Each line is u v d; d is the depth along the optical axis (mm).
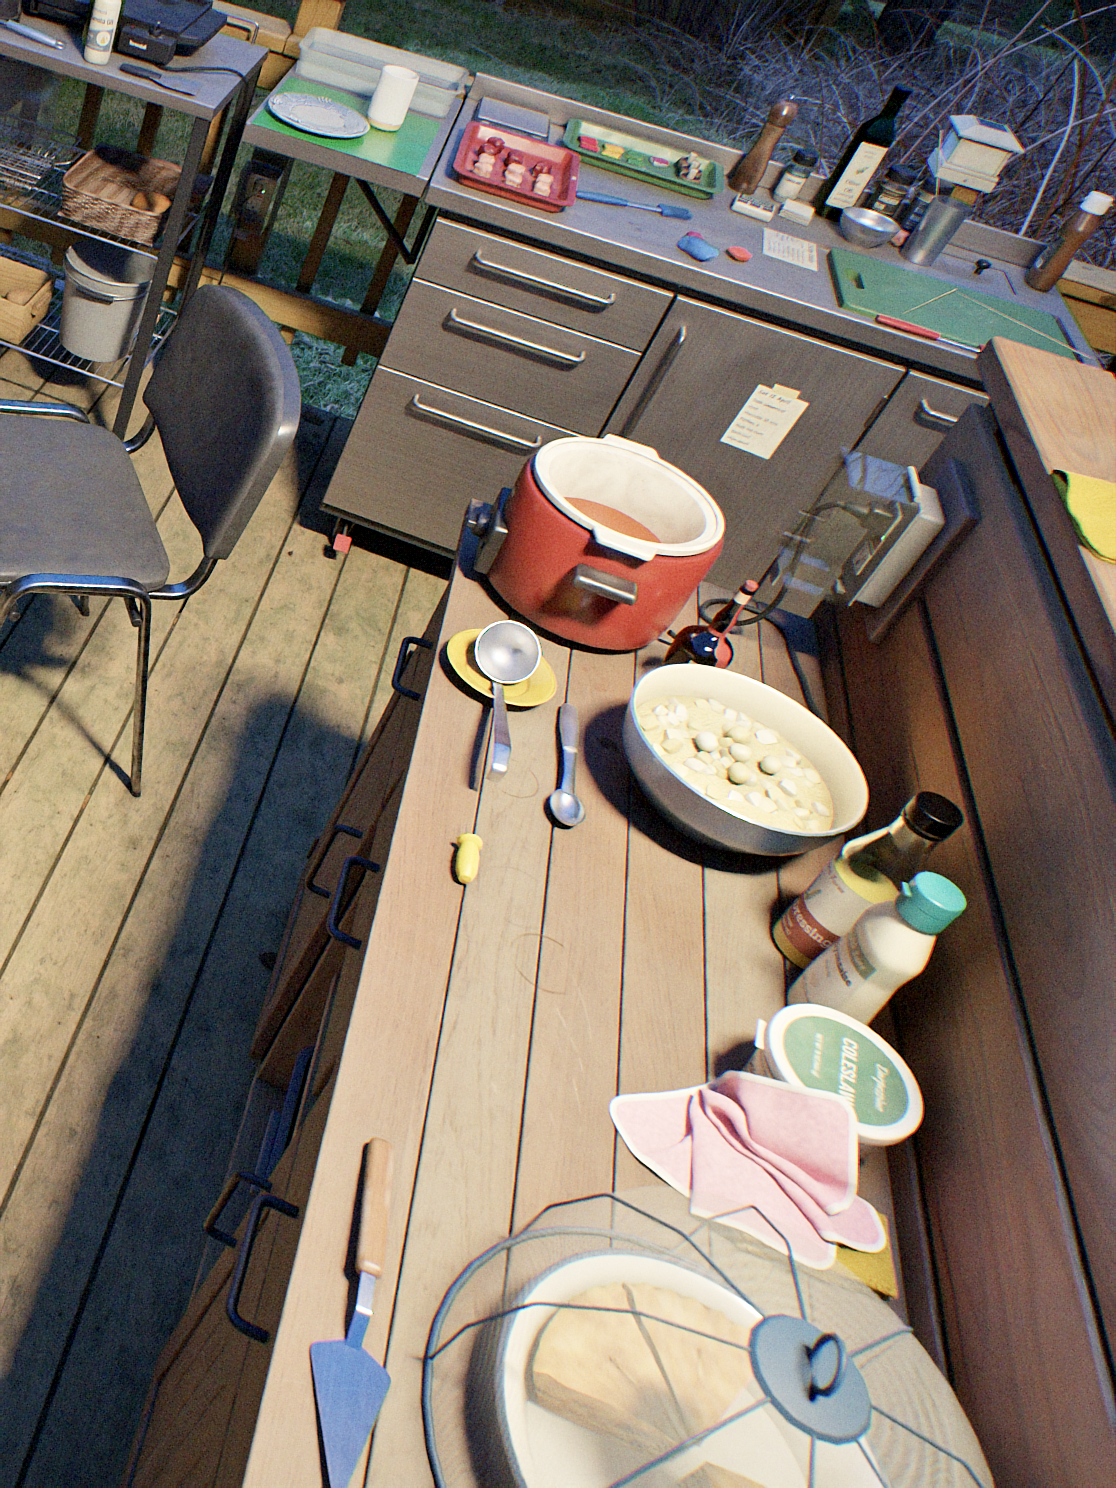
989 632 1311
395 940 1219
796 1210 1056
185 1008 2167
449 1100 1104
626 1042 1179
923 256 2693
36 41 2856
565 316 2628
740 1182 1066
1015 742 1195
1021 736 1189
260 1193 1347
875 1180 1117
